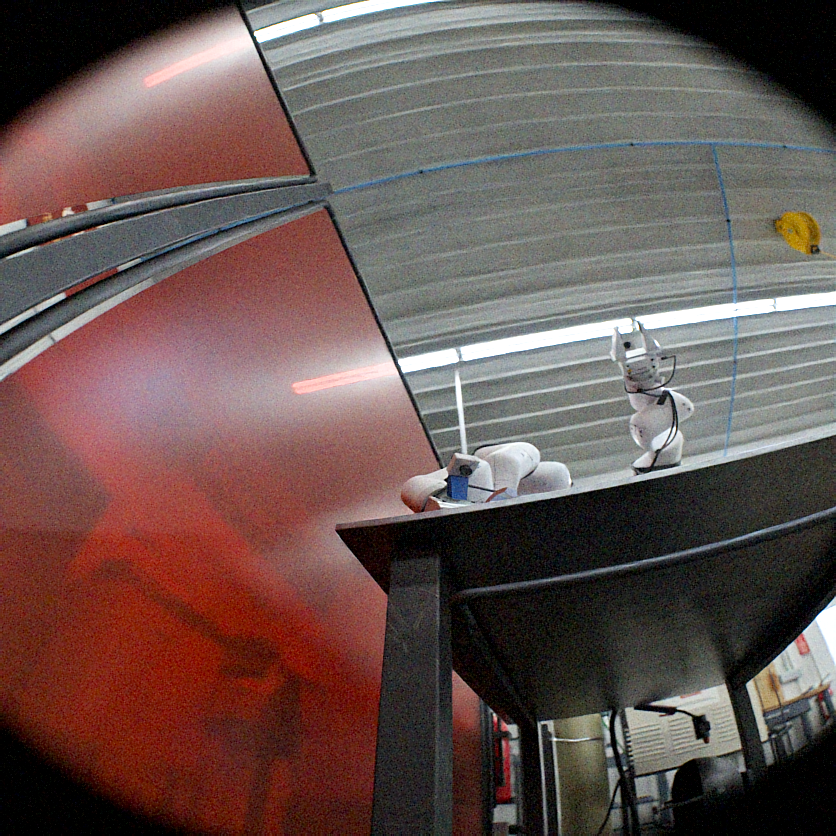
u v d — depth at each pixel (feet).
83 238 0.921
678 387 11.527
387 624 1.355
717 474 1.404
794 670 8.209
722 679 3.298
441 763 0.908
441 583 1.488
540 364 11.271
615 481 1.457
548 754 3.977
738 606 2.115
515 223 8.974
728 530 1.614
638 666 2.666
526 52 6.152
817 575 1.971
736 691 3.132
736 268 9.122
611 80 6.425
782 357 10.700
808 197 7.518
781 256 8.764
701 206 8.255
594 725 4.347
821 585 1.932
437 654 1.217
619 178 8.061
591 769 3.737
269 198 2.233
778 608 2.215
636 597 1.938
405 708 1.069
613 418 12.286
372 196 8.641
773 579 1.935
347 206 8.783
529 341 10.716
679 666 2.778
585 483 13.933
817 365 10.758
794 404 11.732
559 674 2.661
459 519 1.545
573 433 12.649
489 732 3.886
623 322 10.142
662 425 3.059
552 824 3.034
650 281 9.653
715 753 3.212
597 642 2.290
